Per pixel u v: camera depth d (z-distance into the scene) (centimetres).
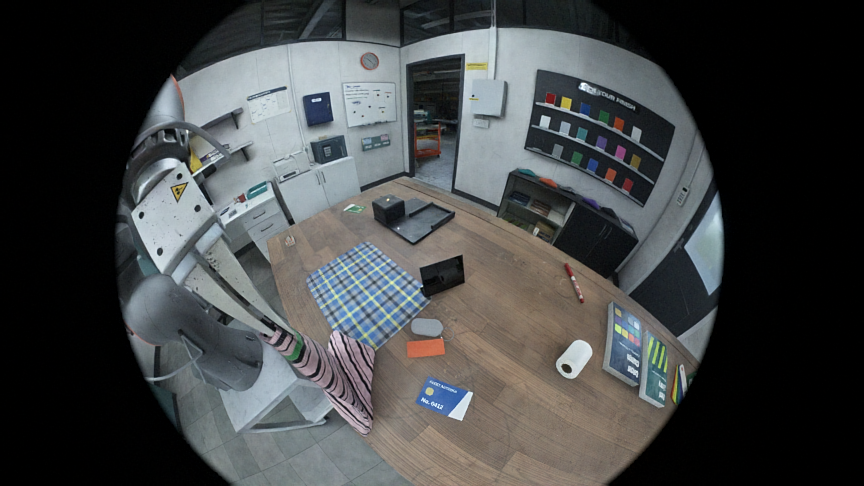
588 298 33.6
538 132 137.4
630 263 109.6
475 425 18.2
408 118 247.0
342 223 58.1
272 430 27.8
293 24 88.3
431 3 108.2
